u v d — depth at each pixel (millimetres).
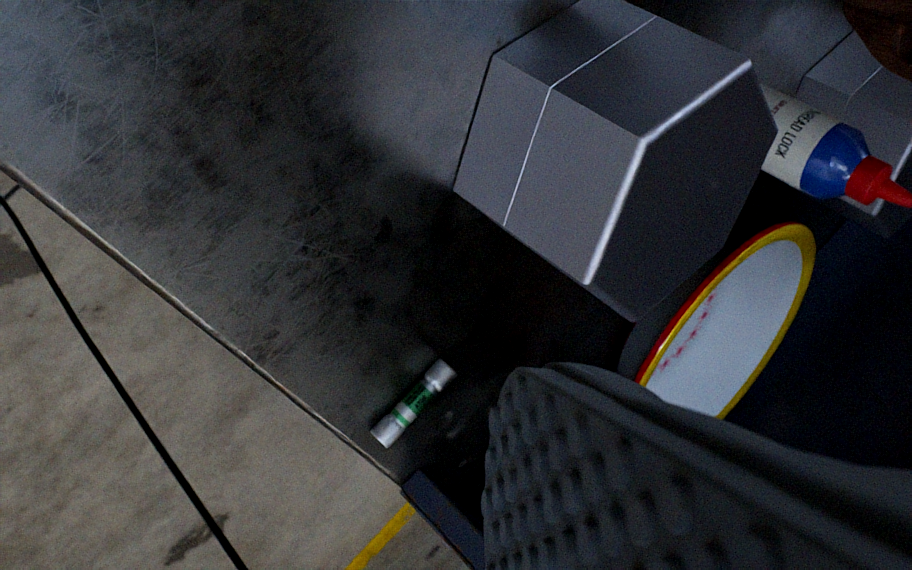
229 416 1714
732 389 705
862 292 767
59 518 1552
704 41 350
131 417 1539
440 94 355
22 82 240
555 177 348
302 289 361
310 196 336
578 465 63
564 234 349
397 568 2588
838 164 469
